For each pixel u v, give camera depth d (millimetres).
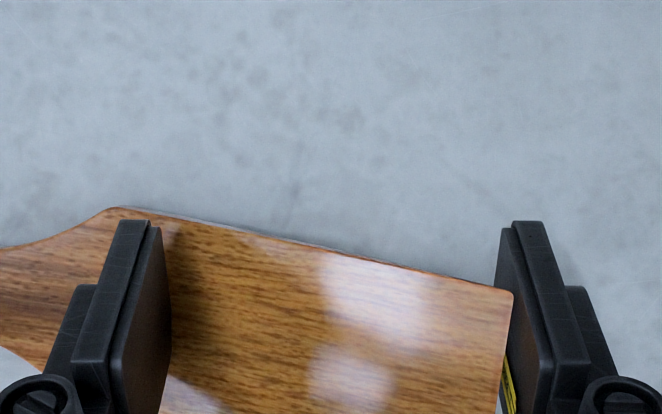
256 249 172
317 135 186
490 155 185
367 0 183
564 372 134
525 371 146
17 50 186
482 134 185
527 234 160
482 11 183
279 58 185
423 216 187
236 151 187
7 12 186
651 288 186
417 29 183
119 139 187
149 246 159
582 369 134
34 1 185
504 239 164
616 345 188
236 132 186
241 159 187
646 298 187
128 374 141
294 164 187
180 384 178
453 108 185
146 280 154
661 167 184
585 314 154
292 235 188
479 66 184
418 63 184
